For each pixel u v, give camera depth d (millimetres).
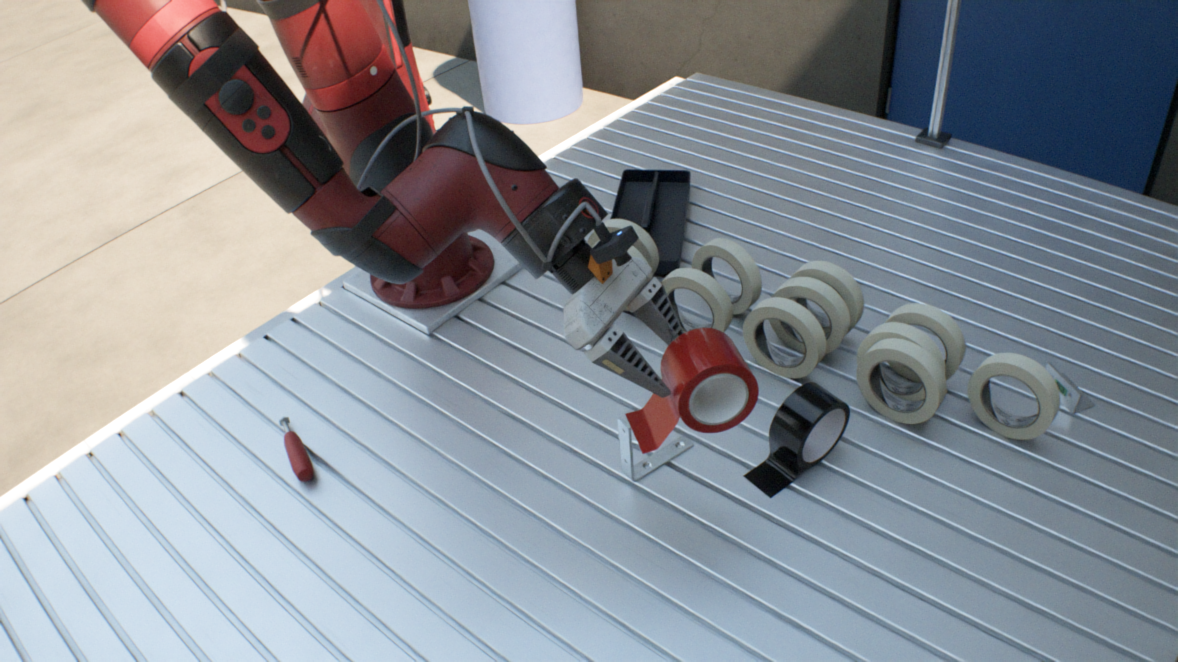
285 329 1308
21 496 1051
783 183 1573
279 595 926
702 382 817
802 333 1077
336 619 884
